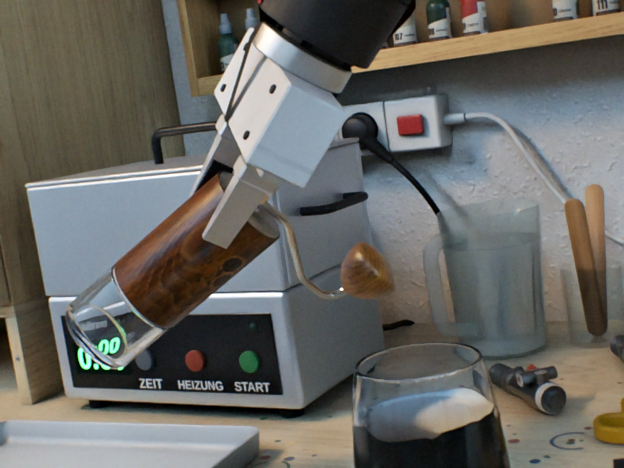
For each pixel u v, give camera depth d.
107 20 1.139
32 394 1.002
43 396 1.015
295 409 0.849
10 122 0.996
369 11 0.580
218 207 0.621
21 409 0.992
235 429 0.780
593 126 1.026
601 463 0.667
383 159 1.077
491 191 1.089
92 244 0.903
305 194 0.847
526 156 1.039
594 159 1.032
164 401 0.899
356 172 0.932
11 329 0.993
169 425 0.807
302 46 0.601
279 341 0.823
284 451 0.772
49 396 1.023
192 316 0.860
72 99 1.079
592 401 0.789
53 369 1.030
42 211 0.925
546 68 1.036
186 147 1.260
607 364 0.877
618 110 1.012
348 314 0.904
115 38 1.150
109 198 0.882
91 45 1.112
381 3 0.580
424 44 1.008
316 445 0.776
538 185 1.064
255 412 0.879
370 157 1.147
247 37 0.670
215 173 0.677
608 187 1.031
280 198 0.812
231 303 0.839
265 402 0.843
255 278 0.822
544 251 1.075
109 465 0.787
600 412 0.762
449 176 1.108
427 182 1.121
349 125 1.080
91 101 1.106
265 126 0.570
